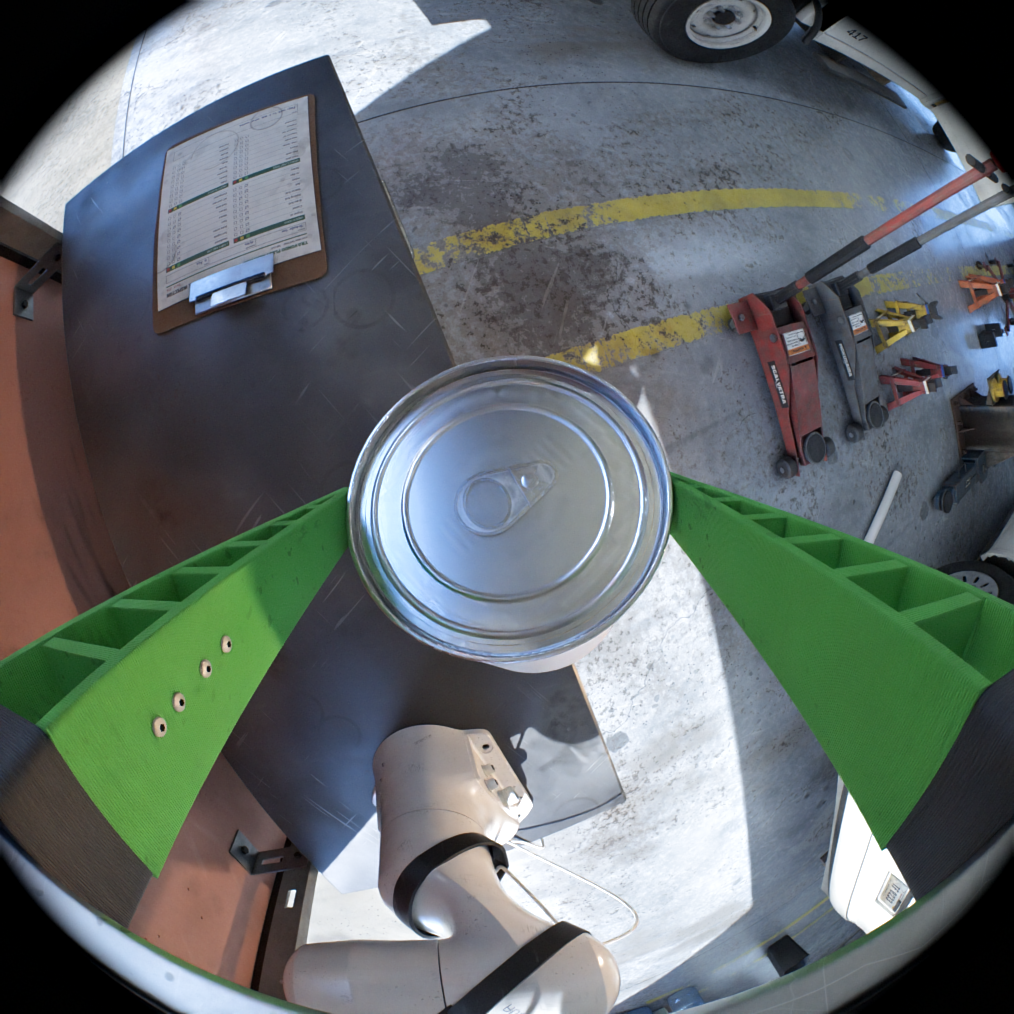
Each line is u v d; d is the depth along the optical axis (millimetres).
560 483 117
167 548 454
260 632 70
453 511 118
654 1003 2102
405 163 1218
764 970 2383
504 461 121
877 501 1688
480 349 1342
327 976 185
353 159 432
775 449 1549
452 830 369
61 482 484
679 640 1569
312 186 425
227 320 437
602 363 1406
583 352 1392
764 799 1796
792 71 1375
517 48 1189
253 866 546
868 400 1502
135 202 378
